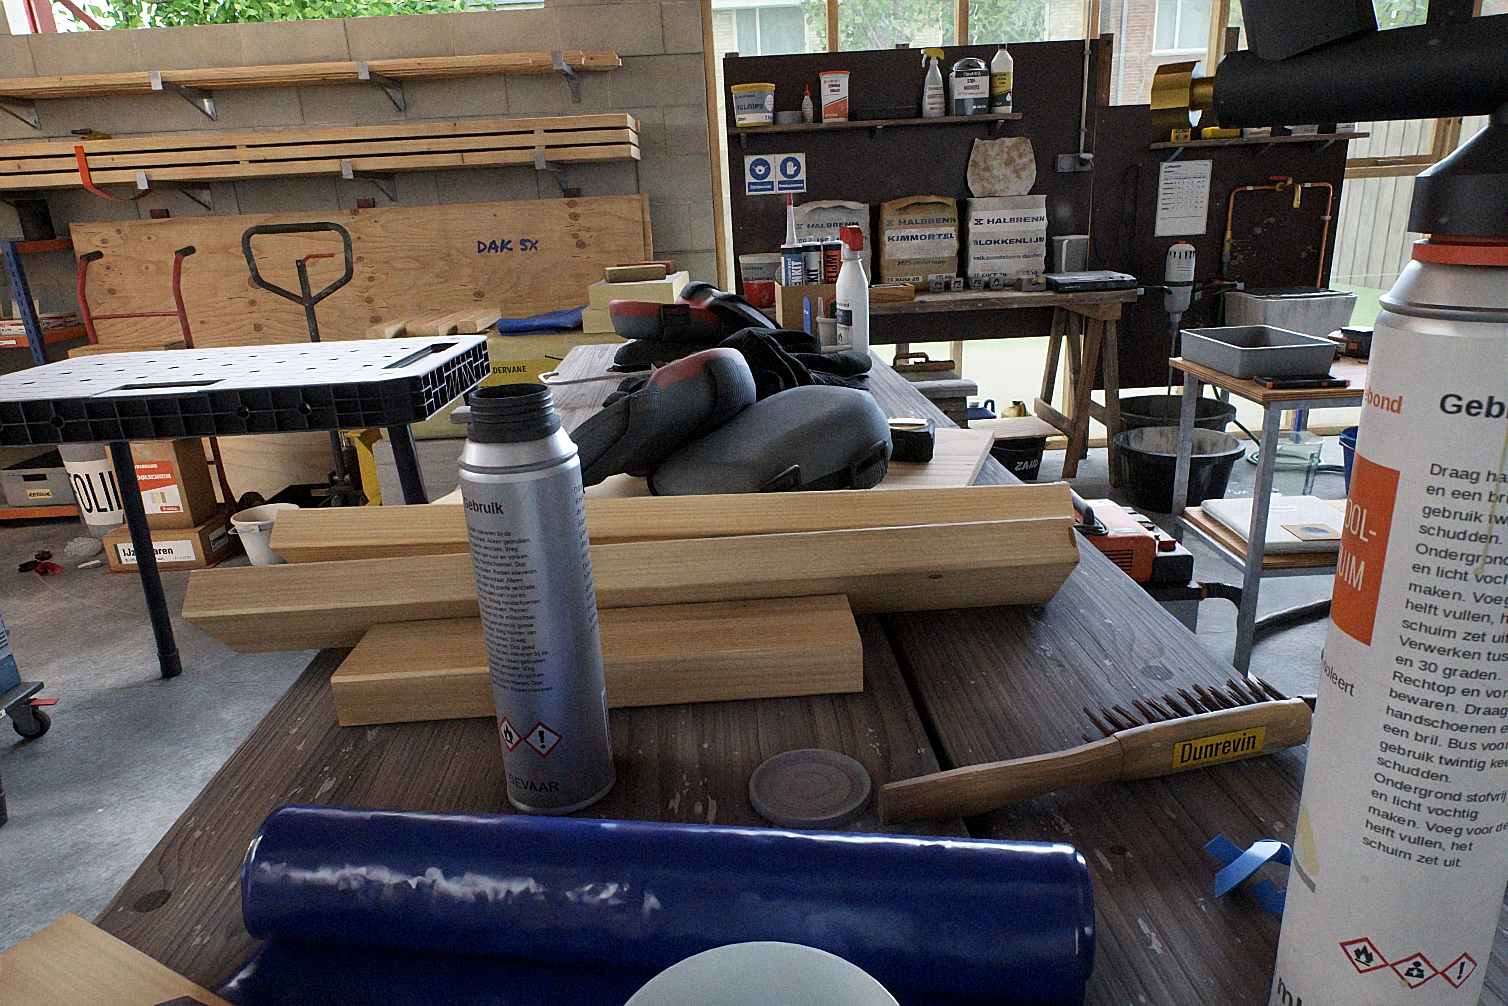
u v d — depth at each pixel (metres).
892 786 0.508
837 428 0.979
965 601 0.765
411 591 0.692
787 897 0.406
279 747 0.627
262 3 8.569
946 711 0.629
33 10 4.014
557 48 3.954
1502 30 0.258
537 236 4.065
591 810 0.545
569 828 0.440
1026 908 0.392
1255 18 0.291
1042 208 3.915
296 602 0.688
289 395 1.844
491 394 0.511
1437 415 0.275
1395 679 0.301
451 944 0.429
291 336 4.149
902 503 0.799
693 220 4.181
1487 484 0.272
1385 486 0.293
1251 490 3.832
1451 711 0.294
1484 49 0.260
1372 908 0.324
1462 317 0.266
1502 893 0.320
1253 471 4.072
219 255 4.067
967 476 1.072
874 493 0.805
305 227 3.387
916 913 0.397
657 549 0.707
